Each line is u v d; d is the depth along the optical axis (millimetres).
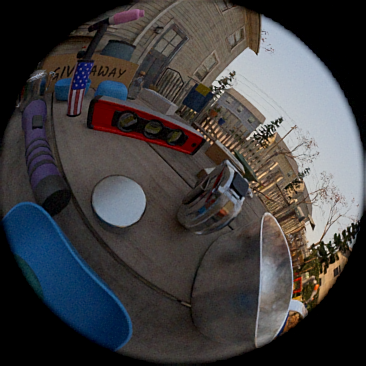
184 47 1505
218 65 2950
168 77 2329
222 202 75
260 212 329
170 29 812
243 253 71
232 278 59
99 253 62
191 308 61
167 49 1447
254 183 2646
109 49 536
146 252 87
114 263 64
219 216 76
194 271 97
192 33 1057
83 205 75
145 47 1080
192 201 106
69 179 76
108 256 65
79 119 117
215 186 85
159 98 311
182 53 1723
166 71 2117
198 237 130
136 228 96
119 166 125
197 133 208
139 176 135
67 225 55
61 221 53
